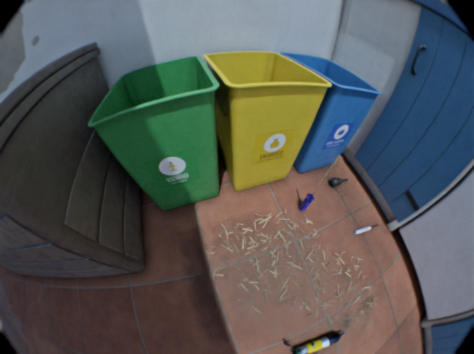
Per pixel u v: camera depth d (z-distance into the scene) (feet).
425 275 0.940
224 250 1.666
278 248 1.678
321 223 1.834
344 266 1.507
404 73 0.903
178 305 1.305
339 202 1.998
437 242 0.850
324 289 1.383
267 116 1.210
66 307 0.956
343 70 1.638
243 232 1.785
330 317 1.187
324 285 1.409
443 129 0.666
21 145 0.287
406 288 1.151
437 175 0.855
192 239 1.724
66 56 0.487
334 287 1.381
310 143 1.789
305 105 1.210
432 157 0.893
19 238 0.311
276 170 1.951
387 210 1.794
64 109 0.623
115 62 1.214
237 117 1.144
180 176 1.474
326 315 1.208
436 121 0.731
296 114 1.273
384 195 1.711
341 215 1.886
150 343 1.009
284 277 1.494
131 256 1.214
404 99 1.057
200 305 1.323
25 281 0.818
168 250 1.637
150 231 1.749
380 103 1.455
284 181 2.188
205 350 1.040
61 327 0.724
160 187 1.504
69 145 0.699
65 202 0.609
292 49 1.739
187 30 1.259
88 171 0.890
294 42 1.650
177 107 0.917
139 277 1.429
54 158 0.550
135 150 1.054
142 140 1.012
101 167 1.082
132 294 1.305
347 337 0.999
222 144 2.003
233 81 1.849
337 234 1.741
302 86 1.040
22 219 0.280
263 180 2.055
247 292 1.414
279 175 2.084
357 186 2.154
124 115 0.808
